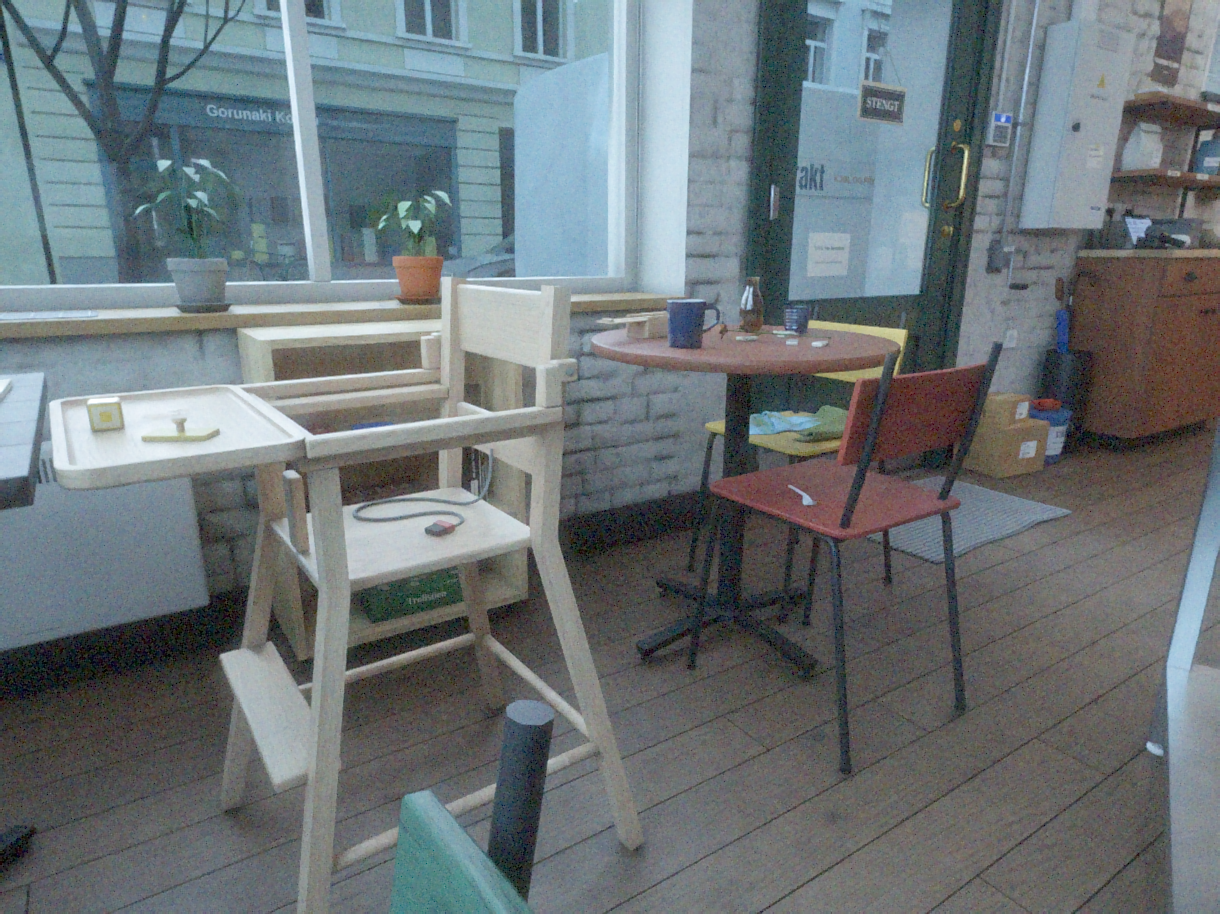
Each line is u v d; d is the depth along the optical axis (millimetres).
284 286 2042
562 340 1045
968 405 1489
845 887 1189
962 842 1281
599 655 1855
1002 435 3254
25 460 745
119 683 1729
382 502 1269
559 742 1529
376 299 2183
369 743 1524
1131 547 2552
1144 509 2925
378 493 1919
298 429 940
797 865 1230
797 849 1262
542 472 1082
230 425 950
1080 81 3168
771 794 1389
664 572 2331
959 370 1410
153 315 1664
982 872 1224
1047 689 1726
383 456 930
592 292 2576
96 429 911
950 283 3238
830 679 1759
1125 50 3301
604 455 2440
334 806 958
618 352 1582
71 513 1593
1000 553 2493
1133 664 1833
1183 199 4164
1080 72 3153
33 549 1571
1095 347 3748
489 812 1340
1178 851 1010
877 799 1378
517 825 286
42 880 1197
